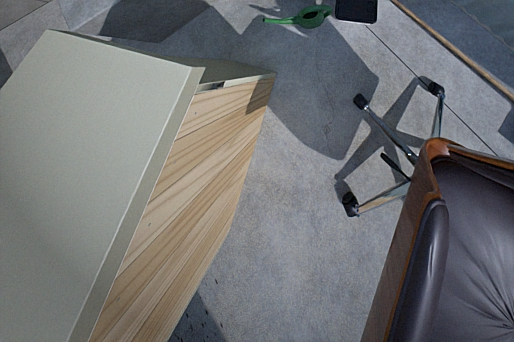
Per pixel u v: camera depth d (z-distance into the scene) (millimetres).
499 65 907
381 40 953
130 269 277
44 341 210
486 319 325
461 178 410
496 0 806
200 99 355
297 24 986
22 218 247
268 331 616
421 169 363
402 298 225
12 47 952
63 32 337
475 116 832
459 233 367
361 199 733
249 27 982
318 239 694
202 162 410
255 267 669
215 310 633
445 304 333
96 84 305
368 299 640
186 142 341
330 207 726
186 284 459
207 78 404
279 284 654
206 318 627
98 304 238
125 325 291
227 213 641
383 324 272
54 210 249
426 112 838
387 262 335
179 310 452
